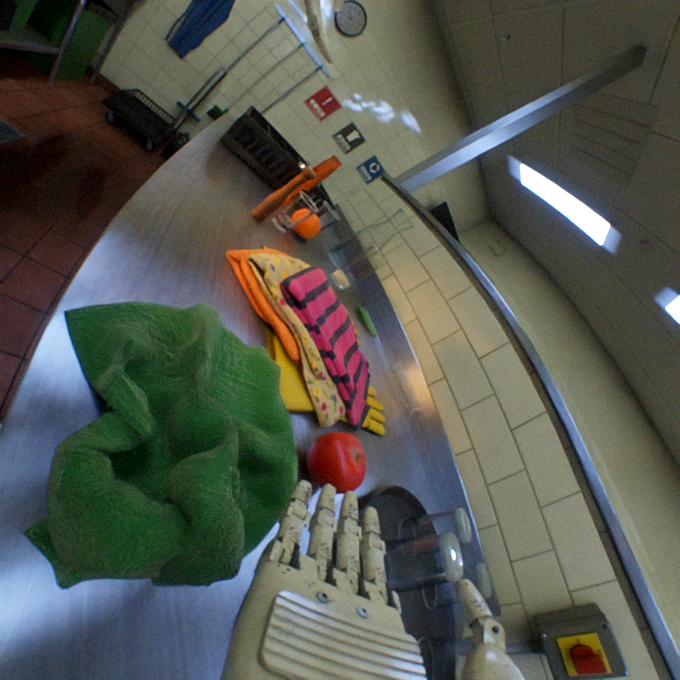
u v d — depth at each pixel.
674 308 0.886
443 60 1.560
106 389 0.104
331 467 0.209
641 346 1.340
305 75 1.629
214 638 0.082
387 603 0.087
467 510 0.439
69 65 0.803
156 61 1.192
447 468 0.509
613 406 1.700
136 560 0.060
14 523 0.051
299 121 2.023
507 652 0.235
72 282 0.122
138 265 0.181
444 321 0.676
